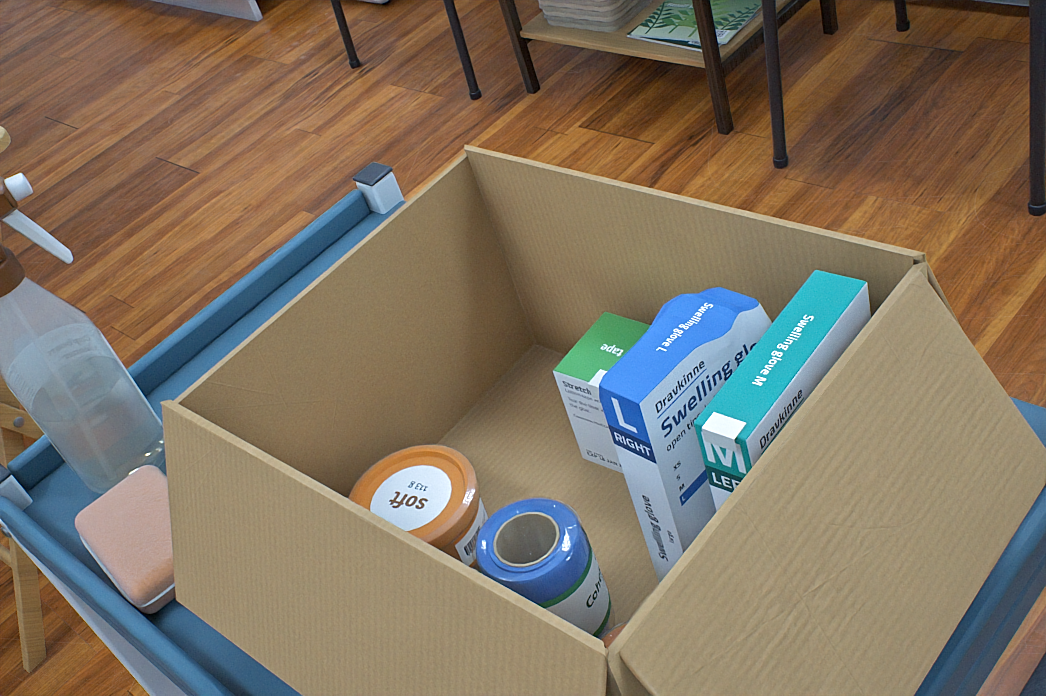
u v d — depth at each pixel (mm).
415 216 678
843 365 484
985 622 535
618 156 2183
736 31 2105
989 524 510
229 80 2941
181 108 2895
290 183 2457
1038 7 1558
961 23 2195
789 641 448
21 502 821
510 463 714
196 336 899
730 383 496
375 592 495
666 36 2158
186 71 3061
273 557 547
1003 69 2047
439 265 703
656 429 517
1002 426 523
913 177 1894
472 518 650
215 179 2564
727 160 2075
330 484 686
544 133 2320
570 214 664
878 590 473
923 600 484
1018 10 2173
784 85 2206
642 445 525
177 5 3448
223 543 577
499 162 677
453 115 2479
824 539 464
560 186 653
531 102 2427
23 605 1589
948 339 515
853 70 2178
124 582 704
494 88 2518
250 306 927
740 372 499
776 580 450
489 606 444
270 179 2494
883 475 484
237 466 550
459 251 712
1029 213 1751
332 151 2510
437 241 696
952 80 2065
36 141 2994
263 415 635
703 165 2084
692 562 432
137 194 2615
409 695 496
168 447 594
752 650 439
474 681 462
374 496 663
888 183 1900
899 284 510
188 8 3407
